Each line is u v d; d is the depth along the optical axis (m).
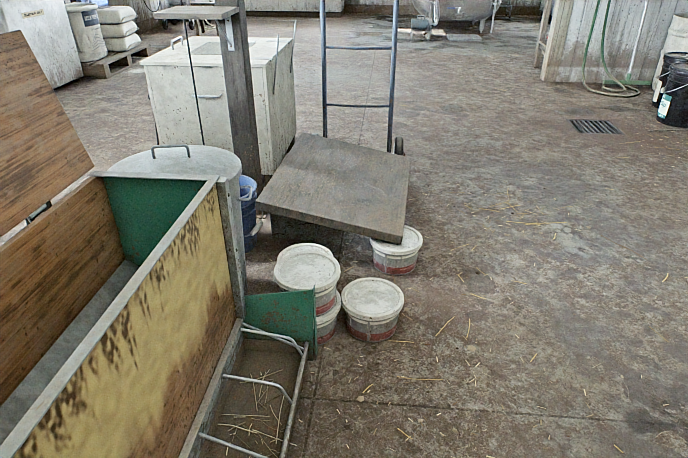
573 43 4.151
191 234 1.006
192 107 2.176
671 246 2.002
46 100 1.065
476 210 2.266
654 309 1.660
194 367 1.059
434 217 2.208
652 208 2.285
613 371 1.422
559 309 1.660
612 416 1.287
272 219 2.010
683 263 1.897
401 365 1.440
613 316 1.629
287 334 1.407
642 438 1.231
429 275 1.826
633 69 4.216
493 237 2.060
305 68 4.754
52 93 1.086
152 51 5.462
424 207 2.290
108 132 3.172
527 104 3.726
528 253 1.956
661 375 1.409
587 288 1.760
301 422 1.270
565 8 4.013
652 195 2.402
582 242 2.027
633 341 1.528
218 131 2.225
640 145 2.986
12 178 0.947
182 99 2.161
